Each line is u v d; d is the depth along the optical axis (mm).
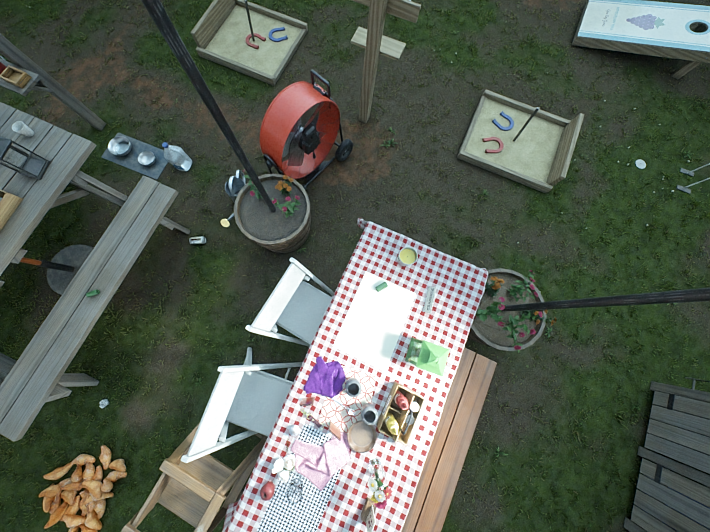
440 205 2309
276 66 2568
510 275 1790
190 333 2065
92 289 1664
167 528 1788
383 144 2432
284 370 2014
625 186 2363
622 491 1864
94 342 2045
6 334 2052
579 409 1974
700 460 1604
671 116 2522
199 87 867
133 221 1763
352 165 2384
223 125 1039
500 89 2570
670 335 2093
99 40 2653
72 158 1530
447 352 1152
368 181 2352
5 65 1829
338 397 1288
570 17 2767
